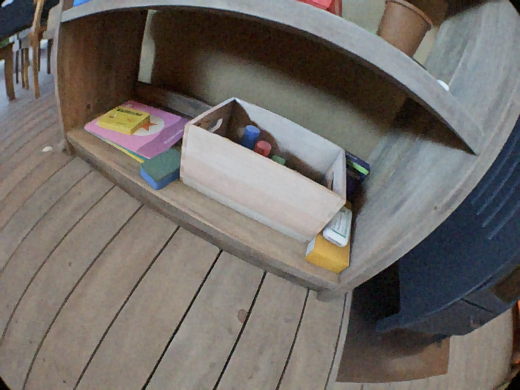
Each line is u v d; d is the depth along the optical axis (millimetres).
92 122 449
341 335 375
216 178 390
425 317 259
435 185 218
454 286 225
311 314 401
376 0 288
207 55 561
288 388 267
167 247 415
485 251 181
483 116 129
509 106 75
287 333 358
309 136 477
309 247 400
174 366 251
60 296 235
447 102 131
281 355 320
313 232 392
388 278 524
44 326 167
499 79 82
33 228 282
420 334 391
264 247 387
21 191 308
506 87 72
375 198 398
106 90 494
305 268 380
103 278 311
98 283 299
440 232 333
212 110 400
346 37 141
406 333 392
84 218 374
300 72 499
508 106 77
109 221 399
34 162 386
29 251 243
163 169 398
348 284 354
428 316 255
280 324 370
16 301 148
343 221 413
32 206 310
